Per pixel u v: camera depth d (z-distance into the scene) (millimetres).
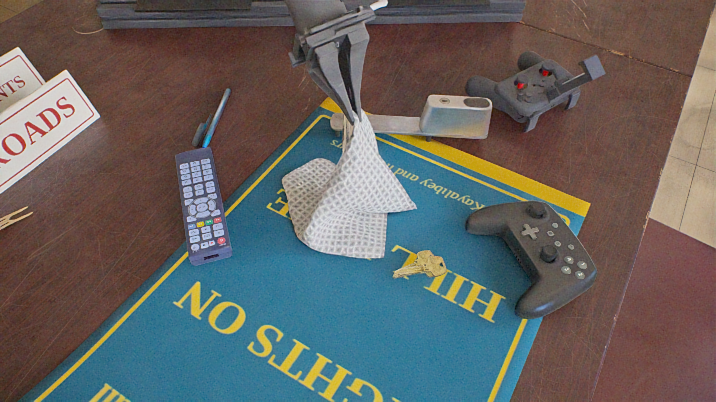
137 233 666
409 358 567
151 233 666
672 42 947
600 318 601
